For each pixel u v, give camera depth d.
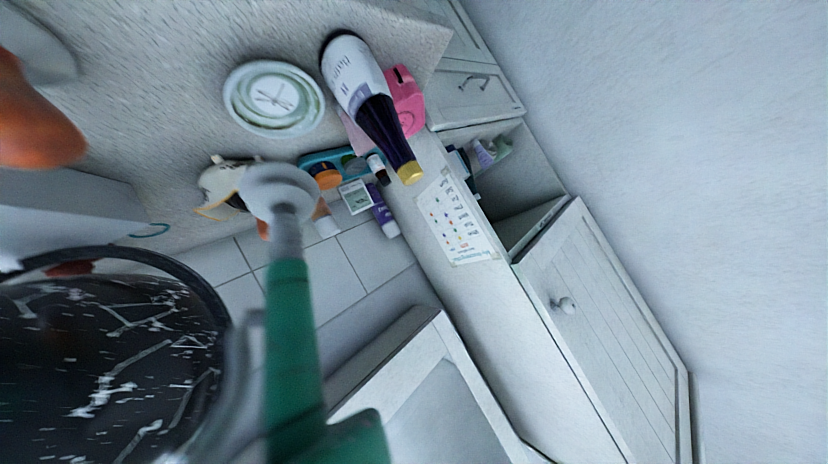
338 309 0.496
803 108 0.310
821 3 0.274
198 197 0.286
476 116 0.430
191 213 0.308
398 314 0.571
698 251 0.453
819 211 0.334
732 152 0.371
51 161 0.101
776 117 0.328
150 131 0.182
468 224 0.390
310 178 0.123
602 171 0.521
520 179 0.659
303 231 0.513
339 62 0.184
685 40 0.360
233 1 0.138
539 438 0.527
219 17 0.141
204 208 0.220
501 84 0.565
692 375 0.533
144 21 0.126
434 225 0.480
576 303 0.401
